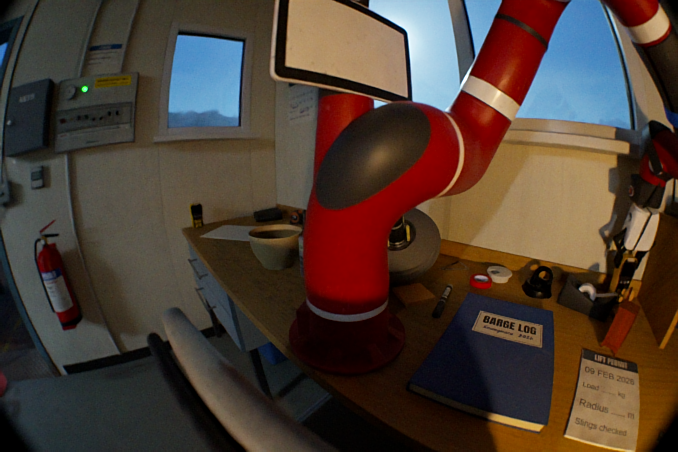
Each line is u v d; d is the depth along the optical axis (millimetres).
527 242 574
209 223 1228
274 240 627
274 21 213
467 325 373
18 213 410
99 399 534
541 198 529
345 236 276
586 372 187
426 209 816
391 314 447
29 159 436
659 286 180
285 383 1000
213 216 1254
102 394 574
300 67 245
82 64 533
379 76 324
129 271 927
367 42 299
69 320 555
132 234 932
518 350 280
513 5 209
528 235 570
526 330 321
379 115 237
